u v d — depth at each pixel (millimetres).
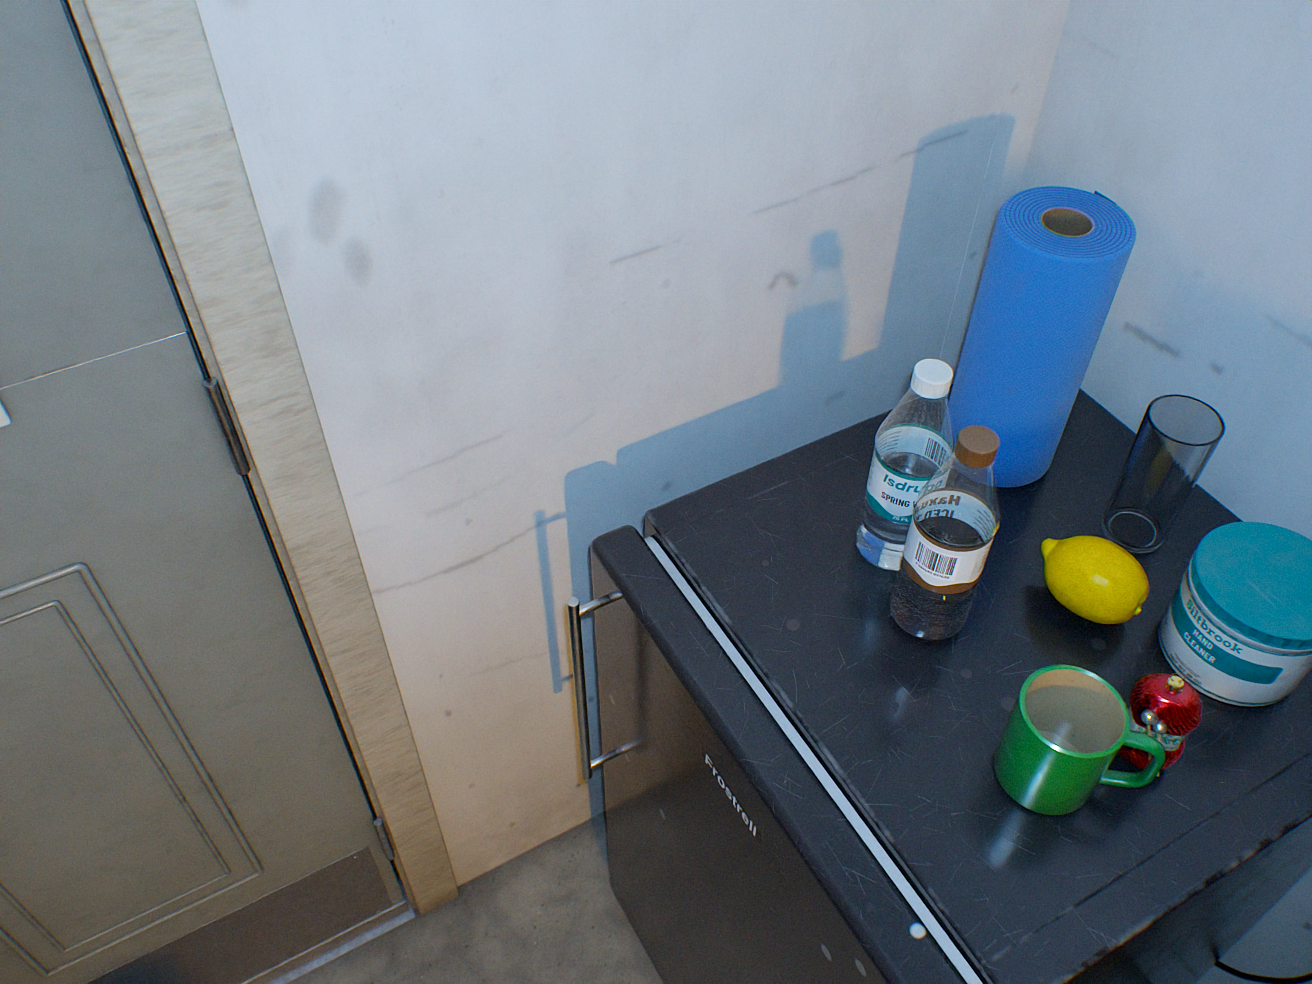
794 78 1019
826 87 1045
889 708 963
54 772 1125
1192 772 923
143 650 1078
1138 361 1227
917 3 1034
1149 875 863
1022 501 1128
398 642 1263
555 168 952
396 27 804
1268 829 889
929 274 1313
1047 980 809
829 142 1093
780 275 1183
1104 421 1209
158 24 710
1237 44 993
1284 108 976
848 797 922
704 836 1113
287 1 755
